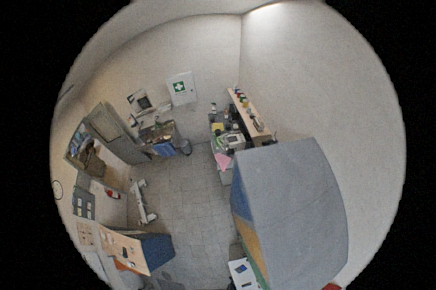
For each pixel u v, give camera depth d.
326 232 0.204
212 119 1.715
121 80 0.733
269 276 0.152
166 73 1.047
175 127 2.012
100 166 1.834
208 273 1.053
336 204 0.259
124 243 0.537
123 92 0.915
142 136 1.743
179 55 0.883
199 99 1.630
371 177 0.107
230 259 0.893
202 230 1.600
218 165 1.358
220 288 0.805
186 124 2.035
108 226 0.688
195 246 1.402
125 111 1.210
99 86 0.484
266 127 1.011
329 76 0.227
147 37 0.428
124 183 1.951
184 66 1.057
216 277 1.000
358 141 0.183
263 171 0.367
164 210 1.749
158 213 1.694
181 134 2.237
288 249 0.207
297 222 0.258
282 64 0.498
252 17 0.385
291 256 0.188
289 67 0.454
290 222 0.262
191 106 1.707
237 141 1.256
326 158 0.391
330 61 0.170
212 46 0.892
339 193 0.283
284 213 0.282
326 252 0.146
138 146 1.695
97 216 0.558
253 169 0.372
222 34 0.745
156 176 2.151
